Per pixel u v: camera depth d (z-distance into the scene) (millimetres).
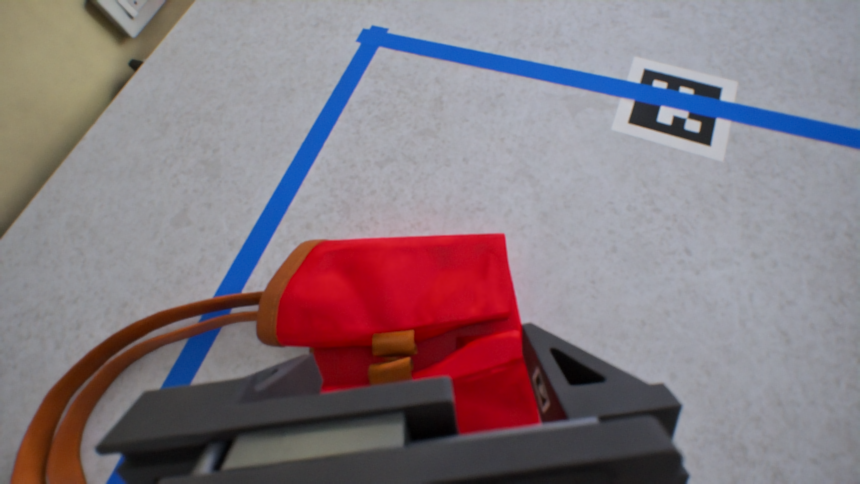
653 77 321
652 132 300
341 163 316
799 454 211
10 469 246
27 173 703
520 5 369
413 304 226
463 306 224
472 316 221
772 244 258
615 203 280
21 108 666
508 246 275
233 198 312
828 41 320
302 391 122
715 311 245
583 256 267
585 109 315
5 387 268
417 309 225
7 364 274
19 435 254
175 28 403
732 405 224
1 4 601
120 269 296
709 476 211
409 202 296
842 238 255
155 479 85
